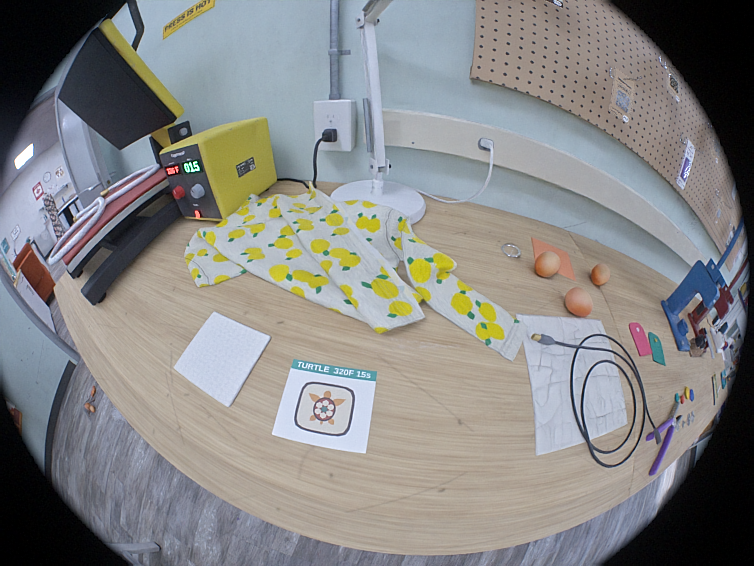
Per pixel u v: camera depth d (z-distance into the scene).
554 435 0.158
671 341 0.193
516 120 0.331
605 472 0.095
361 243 0.341
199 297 0.291
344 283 0.279
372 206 0.397
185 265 0.339
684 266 0.281
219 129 0.326
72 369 0.688
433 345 0.252
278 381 0.217
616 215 0.365
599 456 0.117
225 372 0.213
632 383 0.171
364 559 0.394
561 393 0.193
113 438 0.535
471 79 0.298
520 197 0.458
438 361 0.237
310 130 0.467
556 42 0.138
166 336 0.240
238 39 0.268
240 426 0.178
